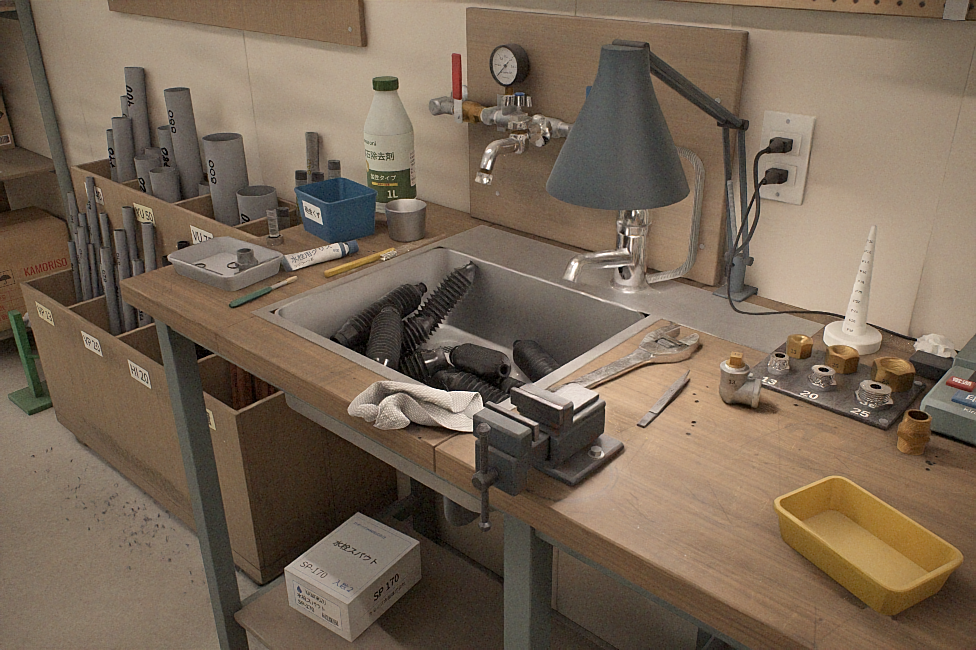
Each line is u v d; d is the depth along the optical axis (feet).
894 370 3.344
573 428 2.803
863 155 3.621
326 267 4.500
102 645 5.876
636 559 2.508
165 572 6.506
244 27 6.166
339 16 5.448
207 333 3.895
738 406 3.222
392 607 5.350
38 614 6.142
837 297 3.908
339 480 6.408
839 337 3.601
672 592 2.454
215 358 6.250
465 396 3.220
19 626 6.043
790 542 2.515
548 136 4.323
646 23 3.975
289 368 3.526
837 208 3.771
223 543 5.103
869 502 2.547
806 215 3.876
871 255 3.480
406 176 5.198
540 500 2.730
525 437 2.571
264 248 4.495
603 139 2.873
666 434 3.059
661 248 4.326
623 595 5.565
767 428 3.086
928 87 3.370
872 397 3.135
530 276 4.356
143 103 7.458
